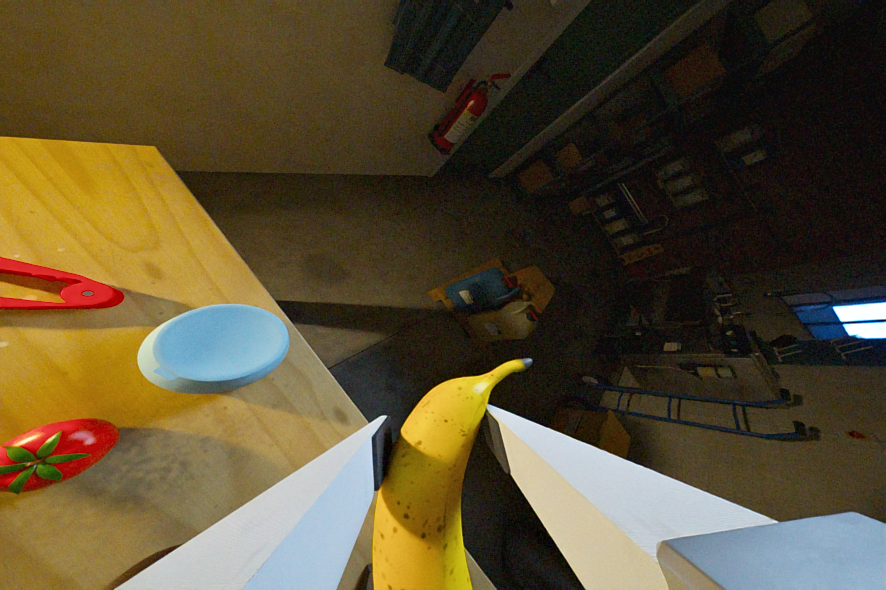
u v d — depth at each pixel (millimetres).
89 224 248
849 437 1270
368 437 87
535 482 62
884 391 1445
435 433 94
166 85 733
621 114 2402
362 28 794
